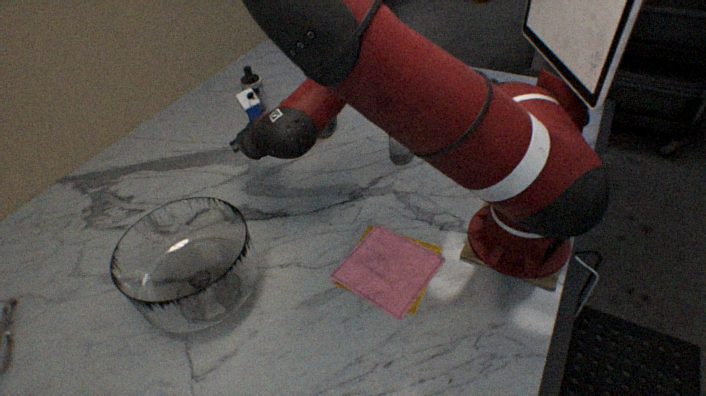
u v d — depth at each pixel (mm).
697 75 2001
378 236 925
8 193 1059
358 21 314
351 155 1146
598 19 488
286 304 823
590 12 502
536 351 718
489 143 394
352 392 692
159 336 792
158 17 1286
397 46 329
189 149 1222
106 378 739
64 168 1168
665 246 1767
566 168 446
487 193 447
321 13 307
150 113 1363
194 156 1195
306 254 909
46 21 1021
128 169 1175
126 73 1248
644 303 1586
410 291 818
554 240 794
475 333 751
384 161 1117
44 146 1104
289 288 849
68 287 891
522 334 743
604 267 1716
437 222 948
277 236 953
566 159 447
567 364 1435
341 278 852
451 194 1009
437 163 420
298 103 702
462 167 413
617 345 1469
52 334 810
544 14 613
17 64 993
